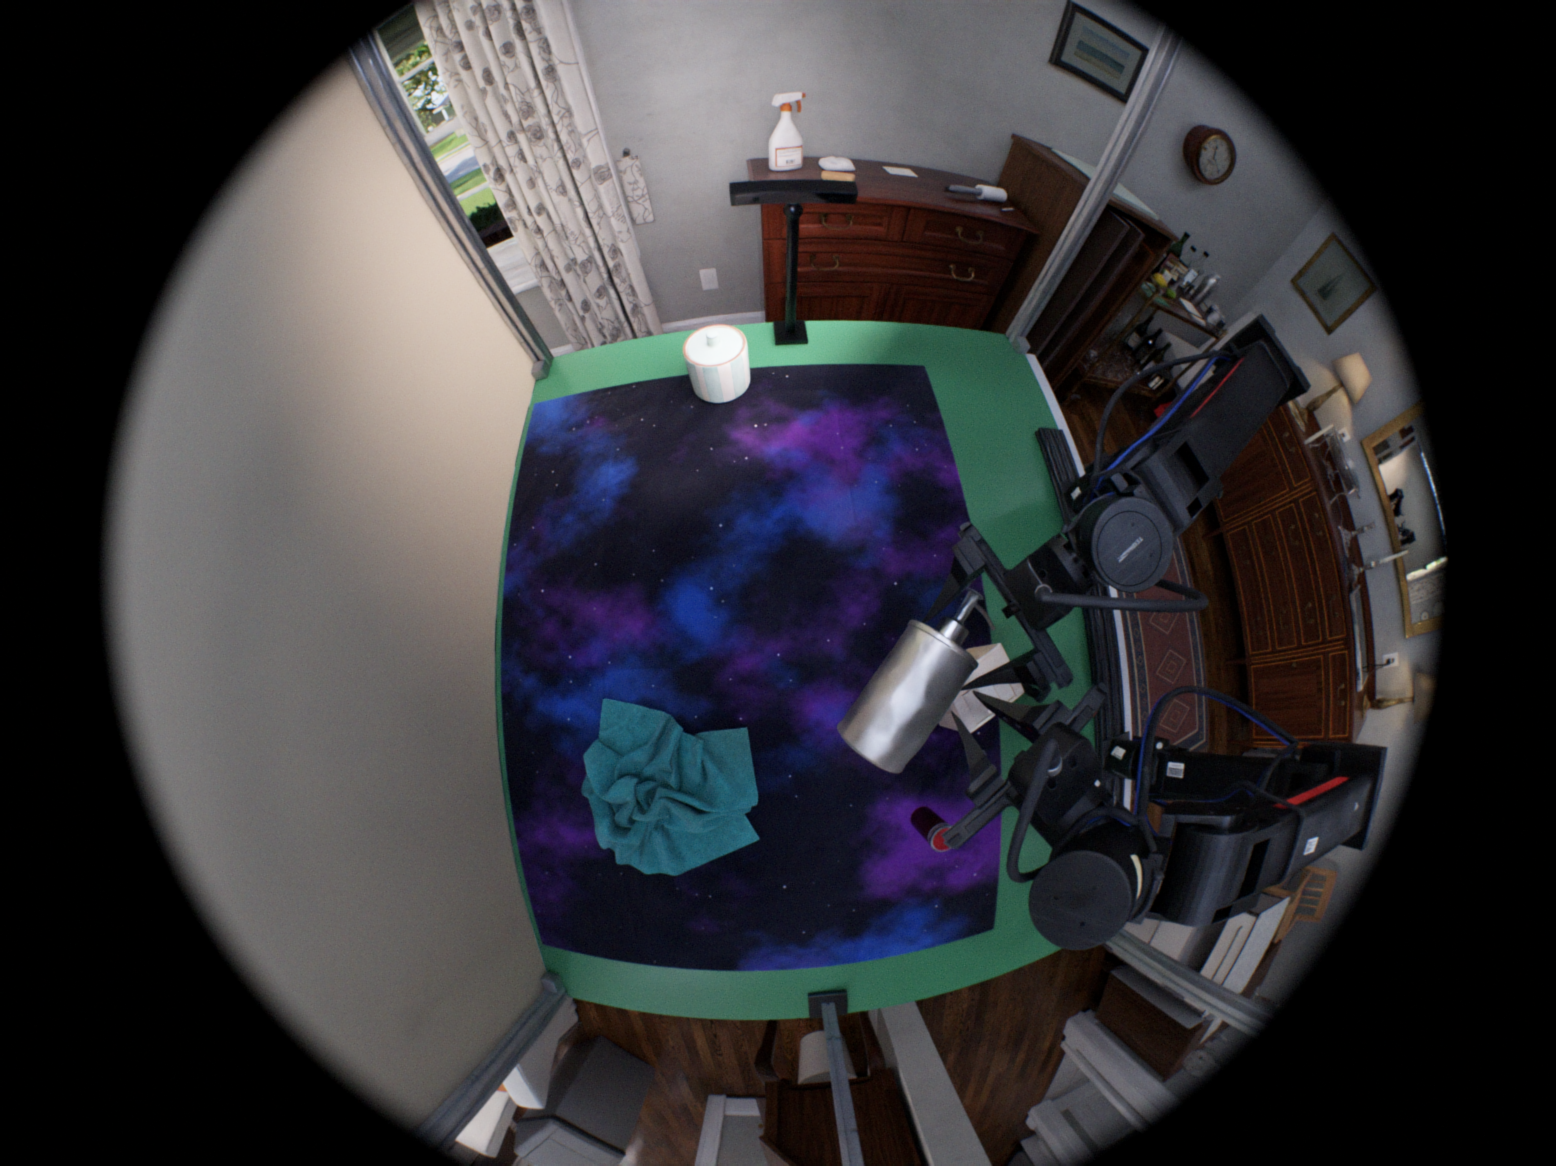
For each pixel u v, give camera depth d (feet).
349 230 0.498
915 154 2.739
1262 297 2.298
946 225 2.743
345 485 0.823
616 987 1.230
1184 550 4.740
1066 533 0.883
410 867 0.793
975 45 1.143
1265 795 0.309
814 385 2.041
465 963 0.782
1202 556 4.720
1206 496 0.594
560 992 1.144
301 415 0.584
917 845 1.456
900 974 1.254
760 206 2.661
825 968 1.287
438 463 1.329
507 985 0.918
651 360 2.121
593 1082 1.913
